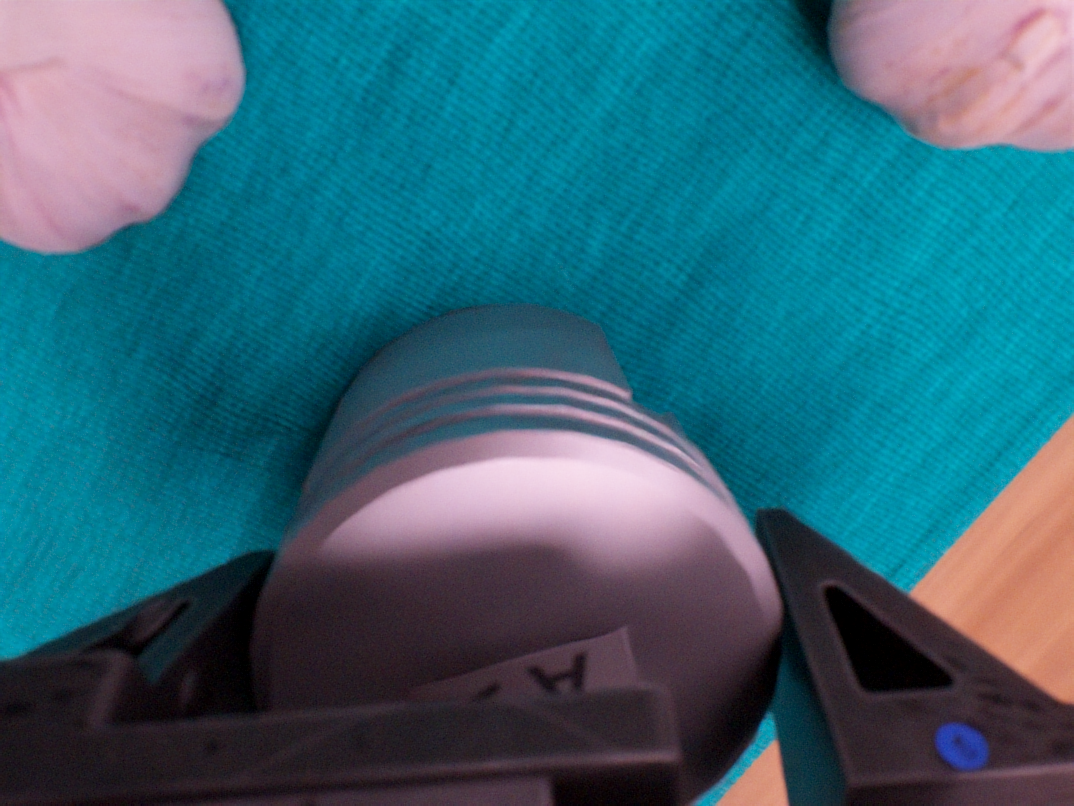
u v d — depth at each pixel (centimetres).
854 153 15.1
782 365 16.5
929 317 16.4
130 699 8.8
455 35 13.9
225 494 16.8
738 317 16.1
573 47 14.1
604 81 14.3
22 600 17.4
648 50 14.2
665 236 15.4
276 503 17.0
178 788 7.6
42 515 16.7
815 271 15.9
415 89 14.2
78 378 15.7
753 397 16.8
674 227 15.4
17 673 8.7
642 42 14.2
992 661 10.6
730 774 20.5
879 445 17.3
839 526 18.0
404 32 13.9
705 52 14.3
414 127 14.4
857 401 16.9
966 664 10.6
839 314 16.2
